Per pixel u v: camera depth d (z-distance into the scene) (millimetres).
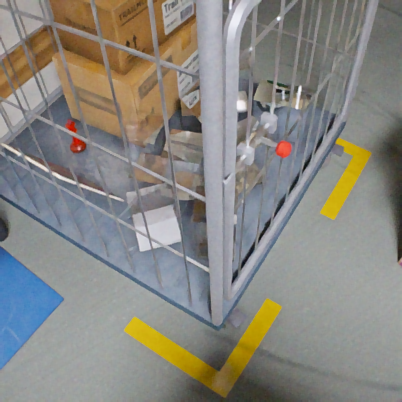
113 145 1249
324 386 1037
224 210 667
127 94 1094
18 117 1385
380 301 1154
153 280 1016
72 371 1070
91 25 1013
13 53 1228
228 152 561
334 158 1431
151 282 1013
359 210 1317
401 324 1116
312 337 1107
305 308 1151
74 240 1081
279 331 1119
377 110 1551
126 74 1084
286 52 1742
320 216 1309
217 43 394
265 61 1712
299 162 1198
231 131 531
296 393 1030
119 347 1105
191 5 1171
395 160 1421
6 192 1167
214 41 391
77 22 1036
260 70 1682
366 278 1193
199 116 1126
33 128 1299
